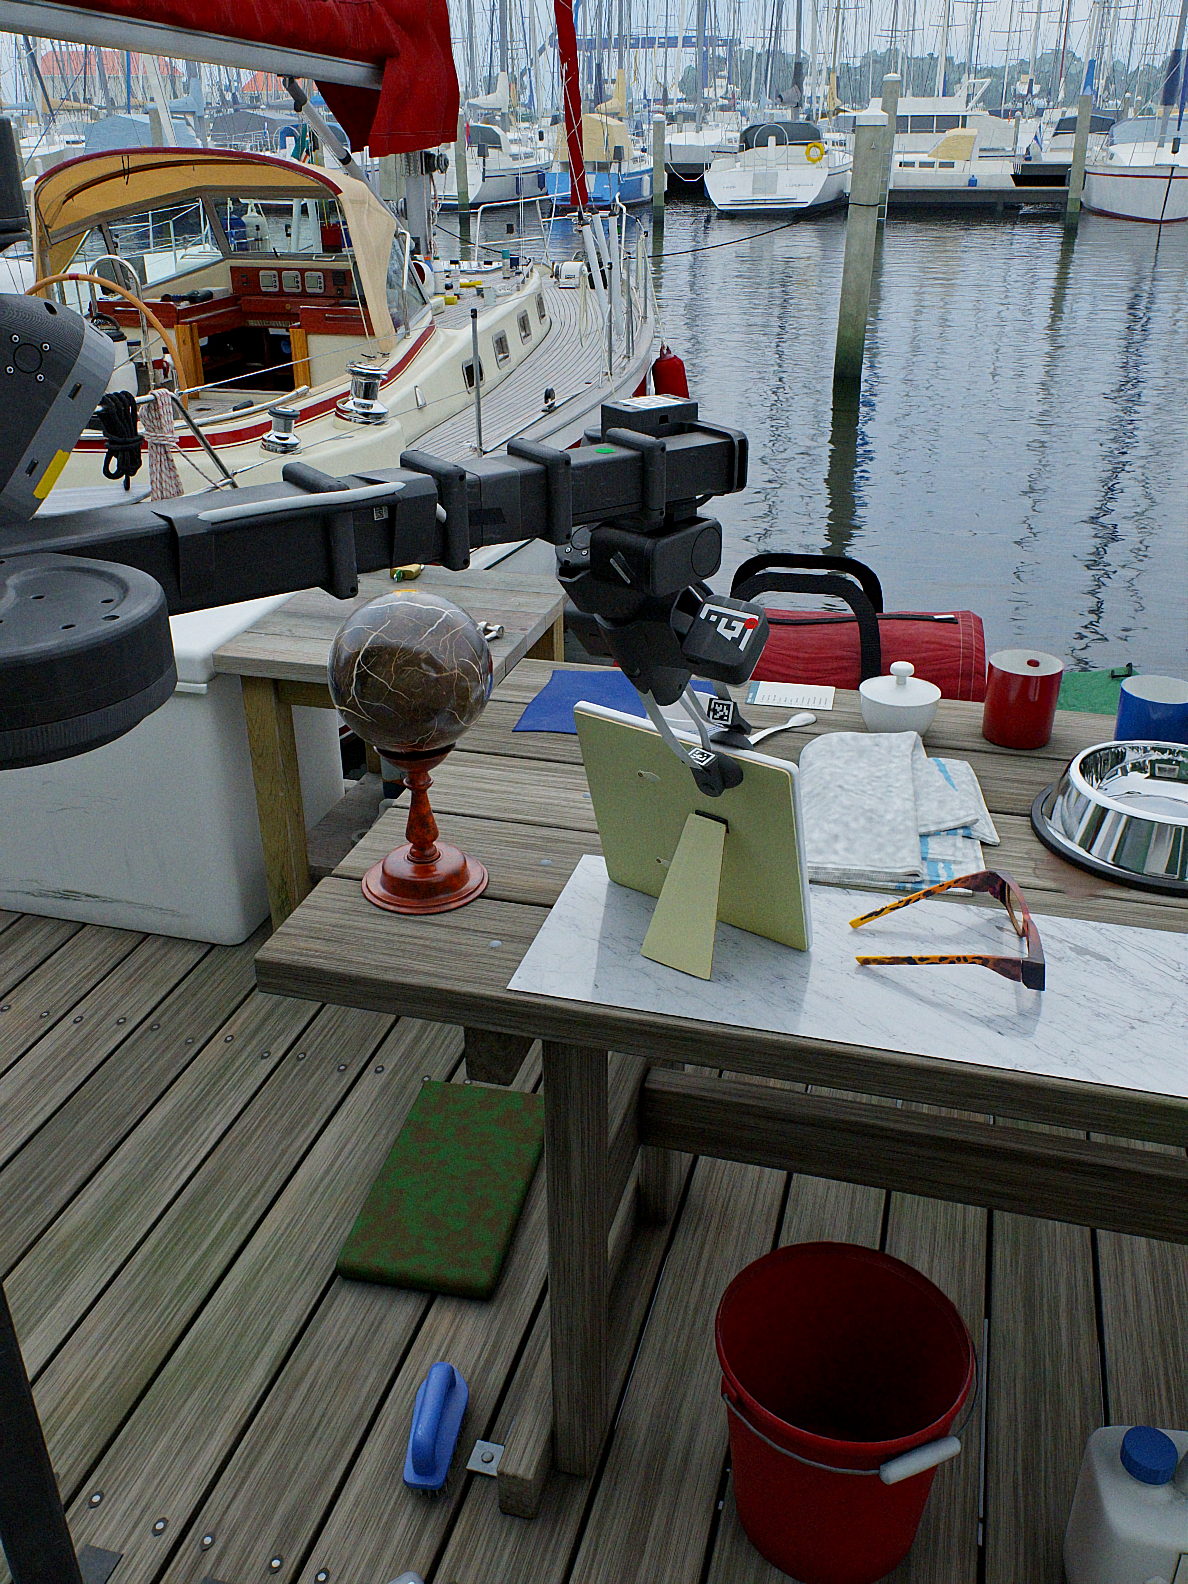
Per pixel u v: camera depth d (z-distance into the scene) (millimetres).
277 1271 1849
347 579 687
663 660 949
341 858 2540
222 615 2439
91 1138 2092
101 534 617
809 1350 1585
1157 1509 1320
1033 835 1375
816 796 1387
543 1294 1830
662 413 836
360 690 1144
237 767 2472
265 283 7717
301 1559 1486
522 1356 1723
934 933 1211
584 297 7173
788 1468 1363
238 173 7011
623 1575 1464
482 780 1496
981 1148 1493
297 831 2456
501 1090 2140
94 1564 1477
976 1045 1066
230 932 2552
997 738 1562
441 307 7955
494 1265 1818
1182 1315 1772
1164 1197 1456
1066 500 9417
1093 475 10041
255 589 668
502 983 1149
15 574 567
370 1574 1467
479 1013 1147
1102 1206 1483
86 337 685
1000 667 1588
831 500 9462
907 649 1978
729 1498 1544
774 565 2112
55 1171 2028
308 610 2460
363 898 1274
